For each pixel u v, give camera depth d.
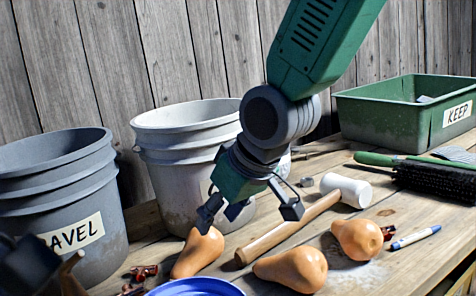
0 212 0.509
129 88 0.891
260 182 0.440
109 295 0.570
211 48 0.989
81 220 0.556
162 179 0.667
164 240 0.712
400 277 0.516
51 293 0.569
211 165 0.639
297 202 0.439
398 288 0.495
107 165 0.600
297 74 0.348
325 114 1.279
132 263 0.650
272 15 1.076
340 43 0.314
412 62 1.505
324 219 0.706
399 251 0.576
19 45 0.741
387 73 1.424
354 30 0.314
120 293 0.546
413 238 0.586
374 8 0.312
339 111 1.135
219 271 0.594
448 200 0.701
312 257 0.499
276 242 0.623
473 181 0.658
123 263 0.654
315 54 0.328
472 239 0.577
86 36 0.815
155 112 0.790
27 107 0.776
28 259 0.153
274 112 0.367
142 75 0.901
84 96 0.837
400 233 0.623
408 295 0.482
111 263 0.616
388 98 1.269
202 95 1.002
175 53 0.936
